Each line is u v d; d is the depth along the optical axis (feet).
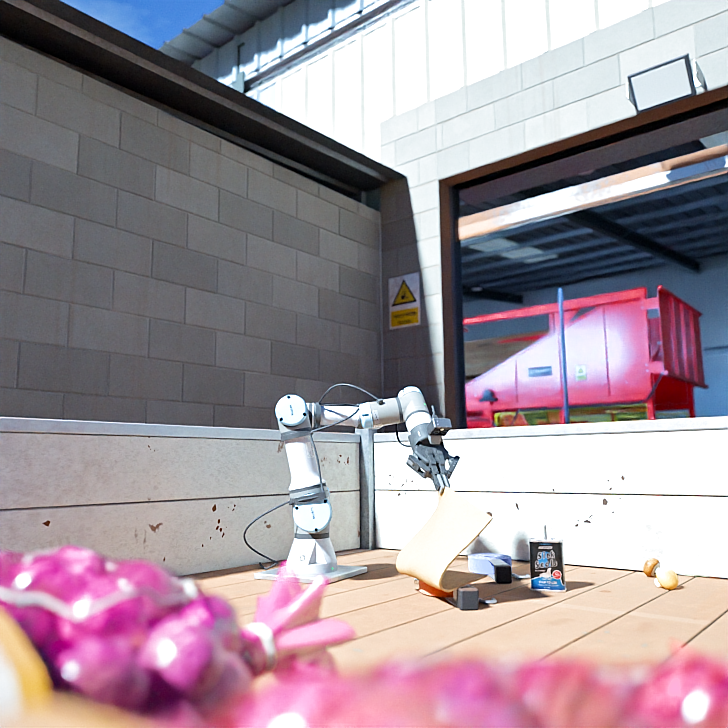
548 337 33.754
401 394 5.377
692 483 5.311
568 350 33.105
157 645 1.370
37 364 9.209
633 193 12.768
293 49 18.681
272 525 6.287
